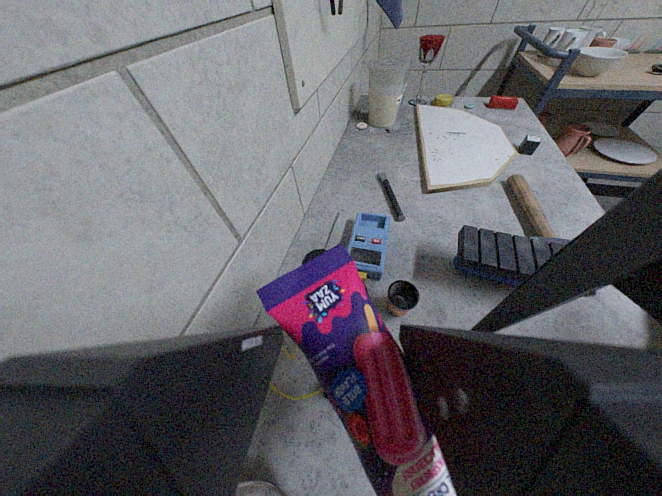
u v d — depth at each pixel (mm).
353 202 534
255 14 249
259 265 352
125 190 151
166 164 177
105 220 143
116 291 156
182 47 173
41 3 102
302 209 508
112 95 135
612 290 354
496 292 367
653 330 313
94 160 132
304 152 455
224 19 209
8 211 104
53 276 123
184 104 183
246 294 328
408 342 103
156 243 180
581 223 443
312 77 393
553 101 1287
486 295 365
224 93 222
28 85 105
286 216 422
